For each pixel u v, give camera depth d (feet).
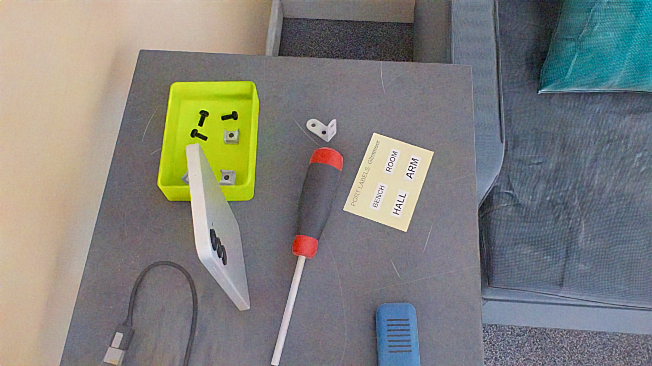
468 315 1.535
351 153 1.743
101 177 1.875
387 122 1.787
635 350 4.261
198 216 1.085
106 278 1.591
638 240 3.170
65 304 1.683
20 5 1.377
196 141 1.759
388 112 1.802
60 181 1.613
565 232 3.211
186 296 1.567
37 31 1.456
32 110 1.454
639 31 3.185
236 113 1.770
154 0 2.260
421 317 1.534
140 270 1.599
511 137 3.512
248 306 1.507
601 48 3.236
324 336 1.517
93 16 1.755
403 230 1.636
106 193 1.699
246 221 1.656
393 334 1.433
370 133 1.771
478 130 2.902
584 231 3.210
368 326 1.526
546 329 4.334
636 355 4.246
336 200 1.679
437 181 1.700
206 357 1.499
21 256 1.442
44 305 1.566
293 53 5.436
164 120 1.801
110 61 1.892
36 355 1.539
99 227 1.655
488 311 3.693
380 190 1.686
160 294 1.570
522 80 3.636
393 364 1.403
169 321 1.539
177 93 1.773
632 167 3.350
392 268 1.592
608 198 3.276
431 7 3.906
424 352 1.496
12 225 1.396
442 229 1.637
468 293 1.559
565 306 3.420
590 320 3.729
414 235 1.631
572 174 3.361
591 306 3.390
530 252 3.202
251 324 1.533
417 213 1.659
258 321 1.536
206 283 1.581
